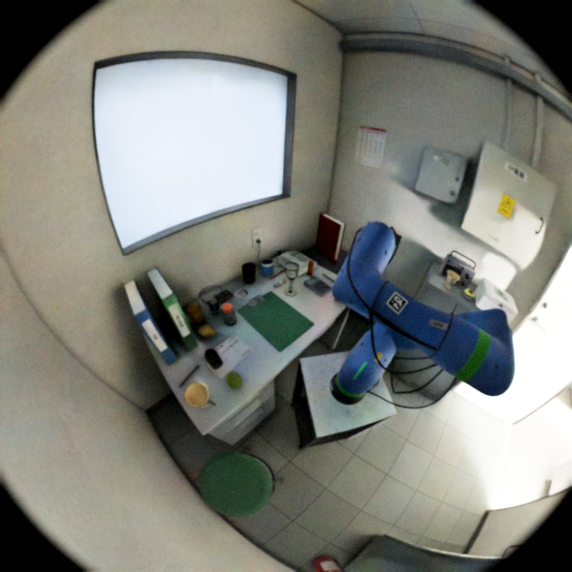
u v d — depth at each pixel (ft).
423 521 1.536
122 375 2.638
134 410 2.850
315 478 2.842
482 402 3.328
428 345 1.067
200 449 3.133
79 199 1.232
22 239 0.731
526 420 2.326
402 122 2.709
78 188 1.160
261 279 3.860
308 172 3.906
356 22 1.223
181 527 0.987
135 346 2.707
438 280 3.174
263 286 3.705
